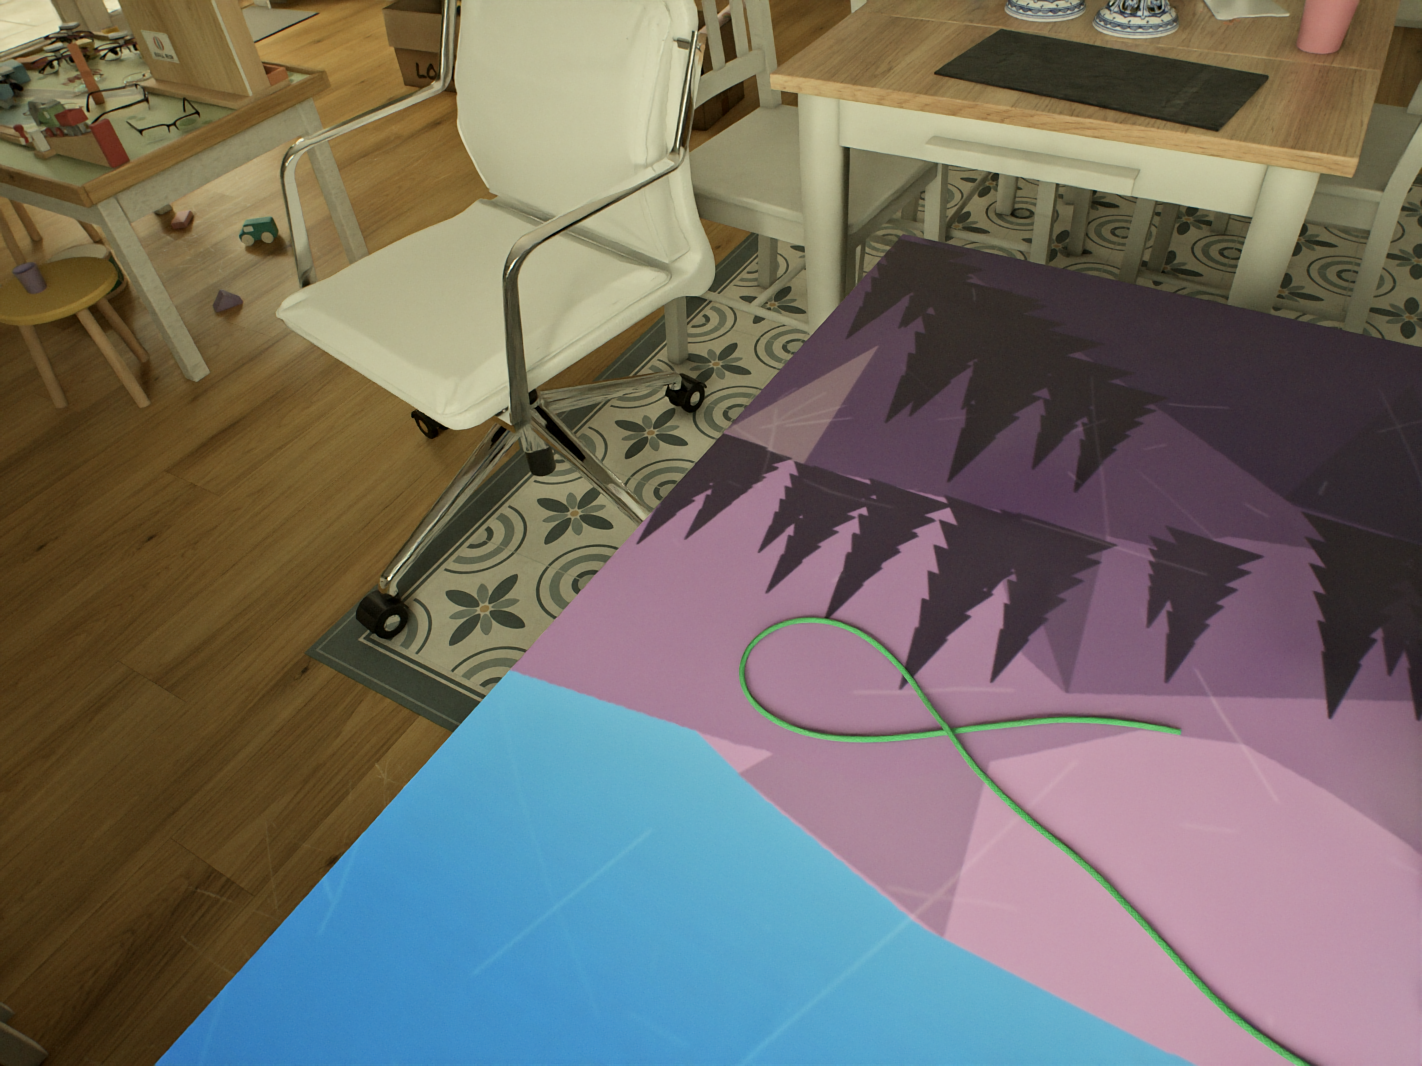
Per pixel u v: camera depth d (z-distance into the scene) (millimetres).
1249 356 850
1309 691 603
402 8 3540
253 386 2289
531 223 1662
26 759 1569
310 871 1396
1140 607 660
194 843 1440
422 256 1590
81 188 1930
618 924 529
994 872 535
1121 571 684
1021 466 769
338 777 1506
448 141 3243
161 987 1289
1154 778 569
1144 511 725
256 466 2072
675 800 581
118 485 2060
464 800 590
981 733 599
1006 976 495
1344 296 2243
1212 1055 462
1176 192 1309
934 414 823
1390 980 480
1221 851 534
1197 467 754
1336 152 1154
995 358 873
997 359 872
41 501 2039
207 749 1560
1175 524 713
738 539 733
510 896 545
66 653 1728
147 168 2029
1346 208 1718
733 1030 486
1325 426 778
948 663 639
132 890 1393
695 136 3128
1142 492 739
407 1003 506
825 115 1479
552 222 1258
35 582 1864
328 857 1410
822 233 1623
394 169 3113
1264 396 810
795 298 2392
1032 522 725
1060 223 2569
